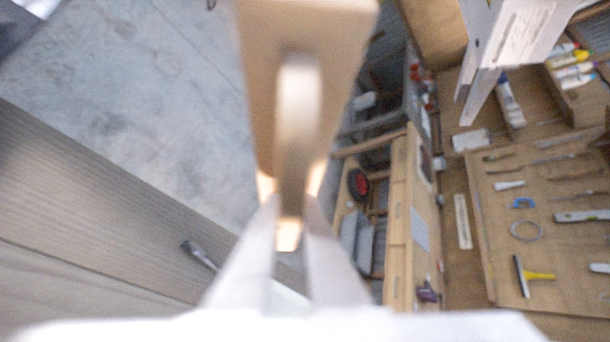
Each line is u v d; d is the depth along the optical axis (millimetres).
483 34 216
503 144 2052
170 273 469
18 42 347
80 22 1129
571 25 2397
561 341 1258
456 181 2112
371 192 2663
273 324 64
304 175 114
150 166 1219
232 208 1517
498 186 1826
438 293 1578
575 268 1358
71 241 377
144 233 451
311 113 101
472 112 313
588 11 2305
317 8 97
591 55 2101
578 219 1431
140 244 443
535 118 2016
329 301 94
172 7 1506
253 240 130
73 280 369
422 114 2483
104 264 400
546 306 1341
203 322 65
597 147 1645
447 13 2586
